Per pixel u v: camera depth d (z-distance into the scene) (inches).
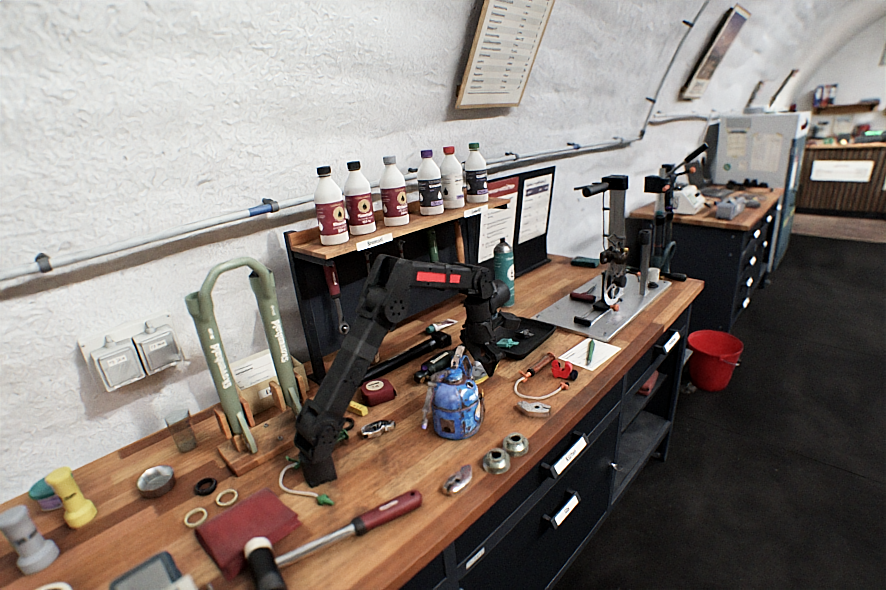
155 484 32.76
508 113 61.56
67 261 29.46
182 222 36.59
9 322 29.97
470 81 50.51
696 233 97.26
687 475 70.08
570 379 42.50
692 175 123.50
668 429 70.43
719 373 87.81
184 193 35.59
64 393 34.94
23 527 25.25
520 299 61.82
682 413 85.16
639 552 58.20
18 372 31.71
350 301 47.27
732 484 66.78
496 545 35.37
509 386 42.48
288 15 33.32
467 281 38.58
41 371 33.03
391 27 40.64
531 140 68.64
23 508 25.43
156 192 33.79
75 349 34.37
